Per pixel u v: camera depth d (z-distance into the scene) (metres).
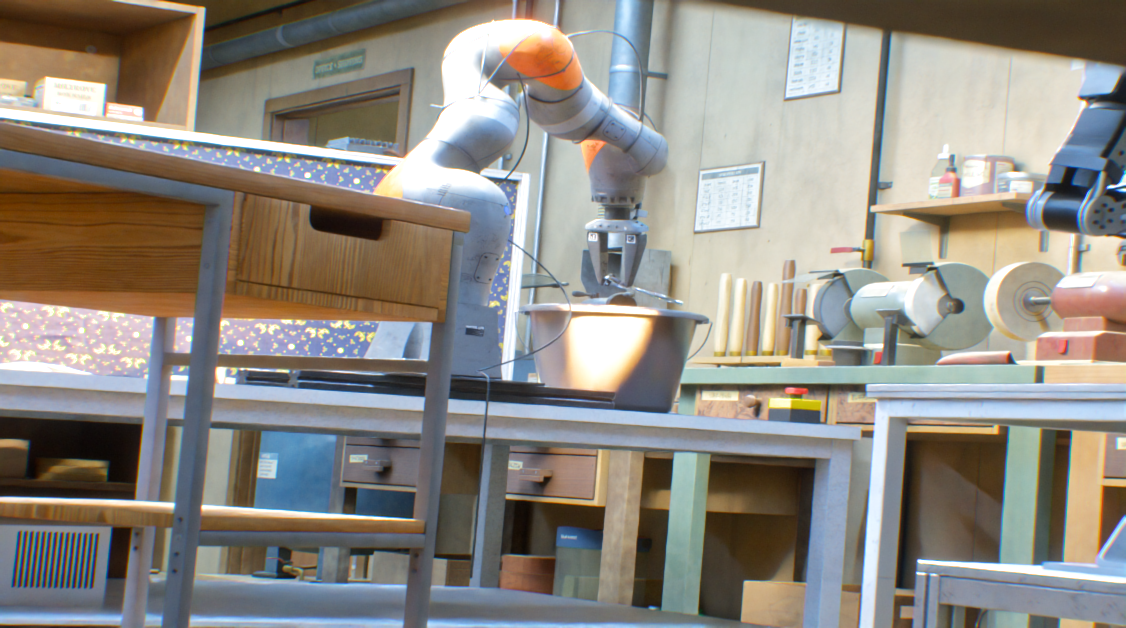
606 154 4.919
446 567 6.758
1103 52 0.405
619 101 6.997
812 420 4.762
